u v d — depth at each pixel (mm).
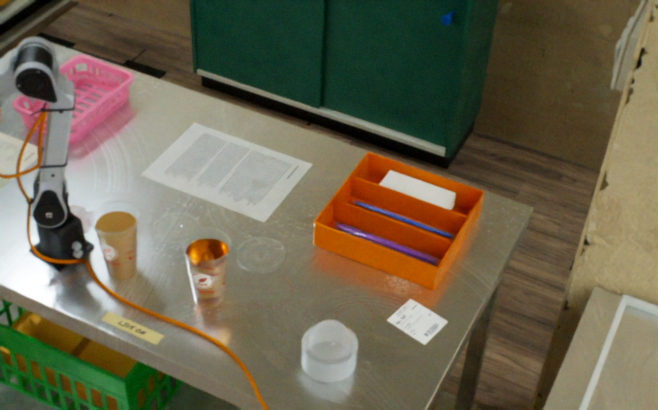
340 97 3480
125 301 1771
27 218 1787
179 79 3809
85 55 2367
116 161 2074
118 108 2213
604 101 3332
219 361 1687
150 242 1897
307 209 1989
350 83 3422
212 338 1716
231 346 1713
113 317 1749
